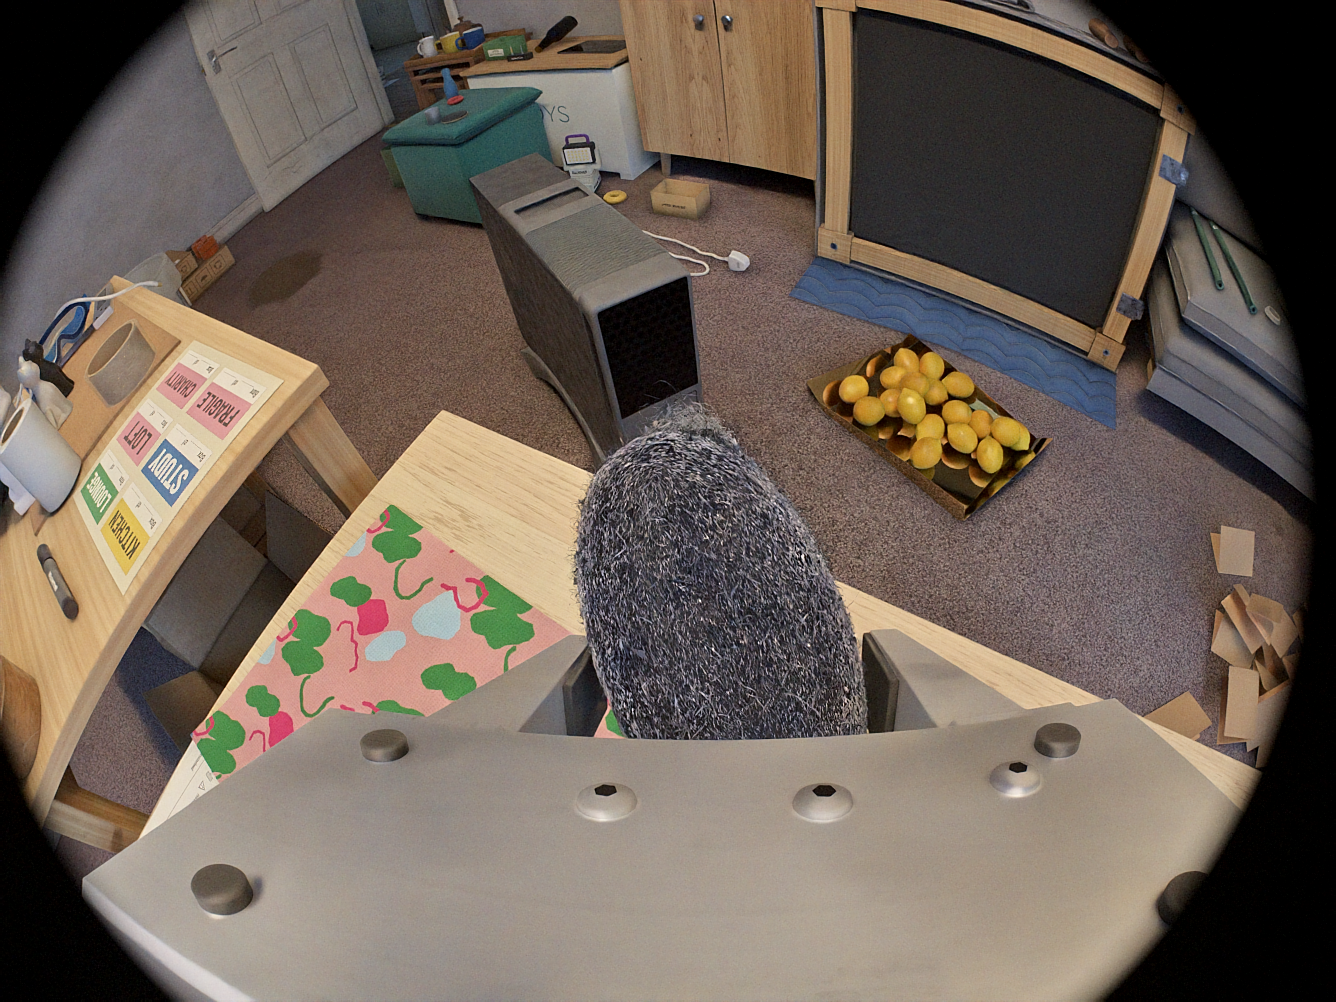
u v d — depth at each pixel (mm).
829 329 1388
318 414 450
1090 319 1163
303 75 2245
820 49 1047
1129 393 1170
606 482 135
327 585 406
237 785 53
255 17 1762
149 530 357
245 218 2511
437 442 467
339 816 51
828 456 1188
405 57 4516
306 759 62
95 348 582
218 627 858
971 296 1340
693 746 68
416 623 381
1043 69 769
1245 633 721
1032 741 56
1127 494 1026
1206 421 924
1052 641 902
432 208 1893
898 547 1059
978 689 99
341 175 2564
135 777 953
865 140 1194
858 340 1357
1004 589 976
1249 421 816
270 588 945
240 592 890
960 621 961
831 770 59
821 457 1189
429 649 369
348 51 2381
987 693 97
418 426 1393
